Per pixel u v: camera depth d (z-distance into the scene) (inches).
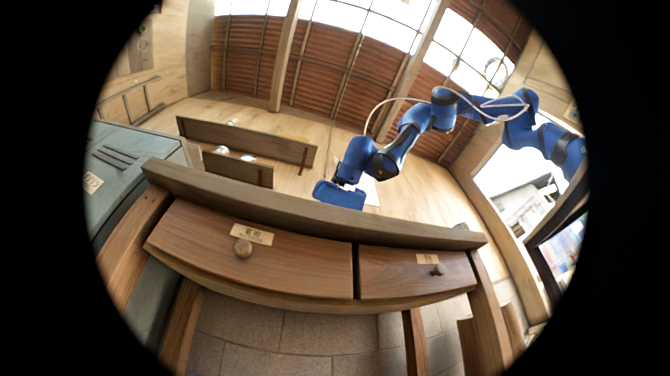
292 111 77.15
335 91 75.49
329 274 9.09
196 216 8.50
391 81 67.79
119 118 24.07
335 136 67.35
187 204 8.75
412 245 12.95
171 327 8.37
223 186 9.42
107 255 3.34
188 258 6.50
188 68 50.17
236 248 7.30
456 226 17.53
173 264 6.25
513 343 8.09
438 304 24.80
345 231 11.11
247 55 64.32
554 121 27.46
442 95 17.90
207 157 28.92
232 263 7.53
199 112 50.66
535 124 10.93
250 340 13.82
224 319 14.52
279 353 13.76
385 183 52.20
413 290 9.53
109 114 19.20
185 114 46.66
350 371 13.73
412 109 21.88
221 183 9.52
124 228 5.11
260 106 71.47
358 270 10.00
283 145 40.34
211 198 9.21
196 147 18.99
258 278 7.52
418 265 11.33
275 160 43.32
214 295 16.30
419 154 91.34
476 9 31.93
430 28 39.41
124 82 20.63
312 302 8.09
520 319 21.21
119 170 7.30
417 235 11.80
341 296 8.21
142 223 6.15
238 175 32.43
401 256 11.61
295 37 58.07
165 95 43.45
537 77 29.47
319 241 10.65
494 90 55.73
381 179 21.76
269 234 9.77
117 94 17.81
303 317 18.75
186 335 8.93
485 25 35.32
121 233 4.78
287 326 17.06
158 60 30.98
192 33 39.93
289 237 10.14
